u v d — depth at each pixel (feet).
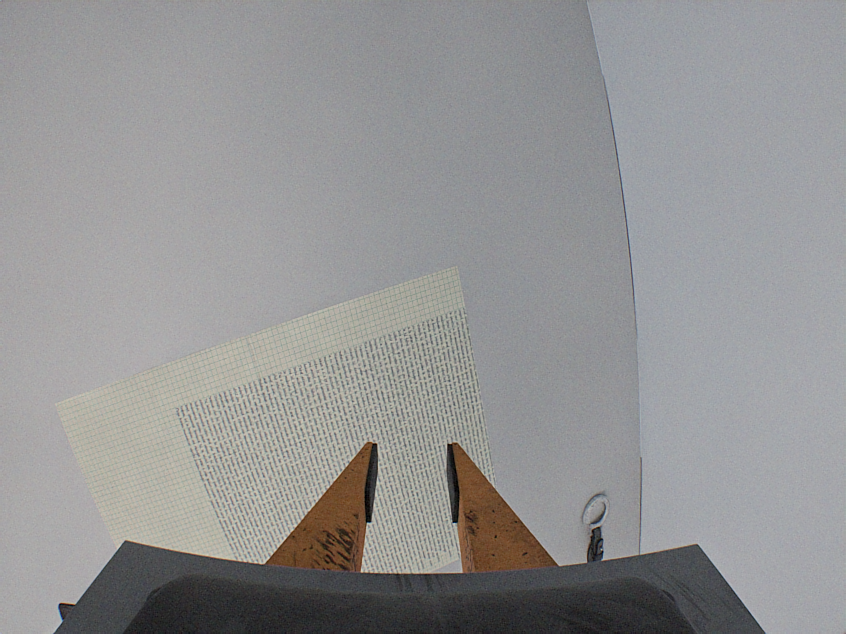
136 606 0.189
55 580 1.073
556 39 1.371
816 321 0.877
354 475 0.471
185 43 1.028
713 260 1.199
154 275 1.095
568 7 1.369
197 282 1.137
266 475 1.269
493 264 1.407
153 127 1.037
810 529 0.941
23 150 0.912
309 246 1.223
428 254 1.335
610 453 1.696
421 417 1.401
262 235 1.178
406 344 1.352
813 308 0.880
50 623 1.073
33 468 1.024
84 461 1.080
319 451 1.311
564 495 1.647
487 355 1.445
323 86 1.169
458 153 1.320
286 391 1.256
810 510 0.942
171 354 1.138
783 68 0.793
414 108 1.259
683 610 0.193
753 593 1.180
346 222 1.246
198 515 1.215
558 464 1.611
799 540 0.983
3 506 0.992
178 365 1.147
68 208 0.986
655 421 1.633
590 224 1.507
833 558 0.853
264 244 1.183
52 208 0.969
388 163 1.259
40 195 0.951
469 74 1.295
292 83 1.141
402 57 1.225
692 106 1.118
